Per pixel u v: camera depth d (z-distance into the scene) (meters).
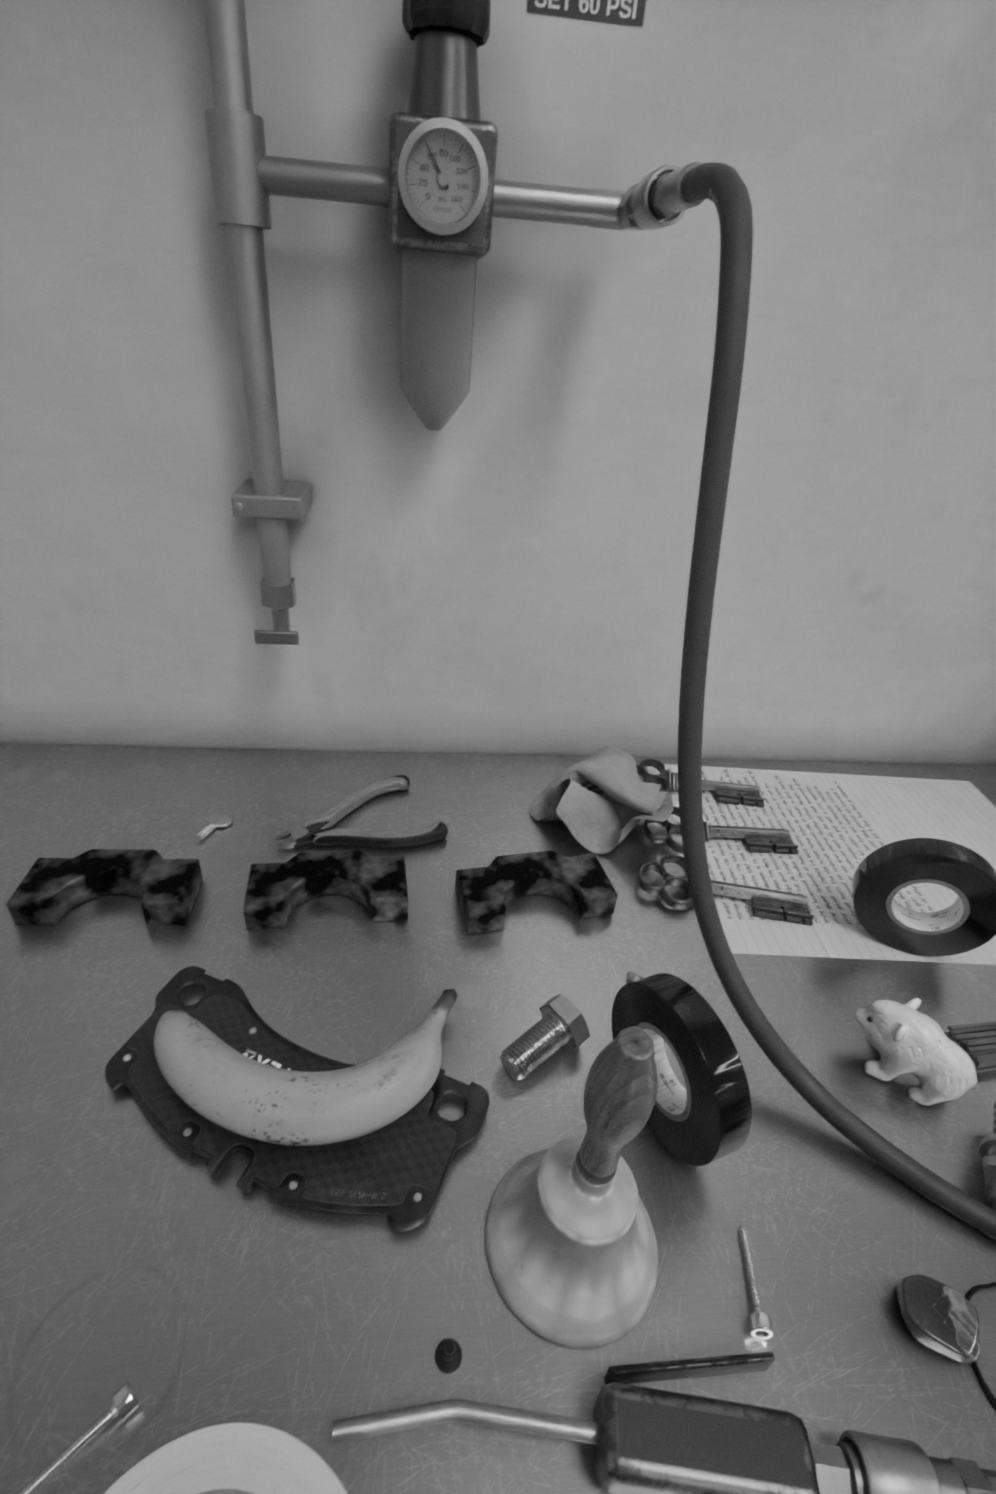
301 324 0.476
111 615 0.580
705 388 0.515
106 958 0.444
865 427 0.538
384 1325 0.296
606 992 0.449
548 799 0.593
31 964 0.436
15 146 0.417
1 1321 0.288
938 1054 0.386
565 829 0.587
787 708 0.677
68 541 0.545
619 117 0.428
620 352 0.499
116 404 0.495
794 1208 0.347
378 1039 0.409
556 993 0.446
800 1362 0.295
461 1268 0.315
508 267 0.466
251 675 0.619
